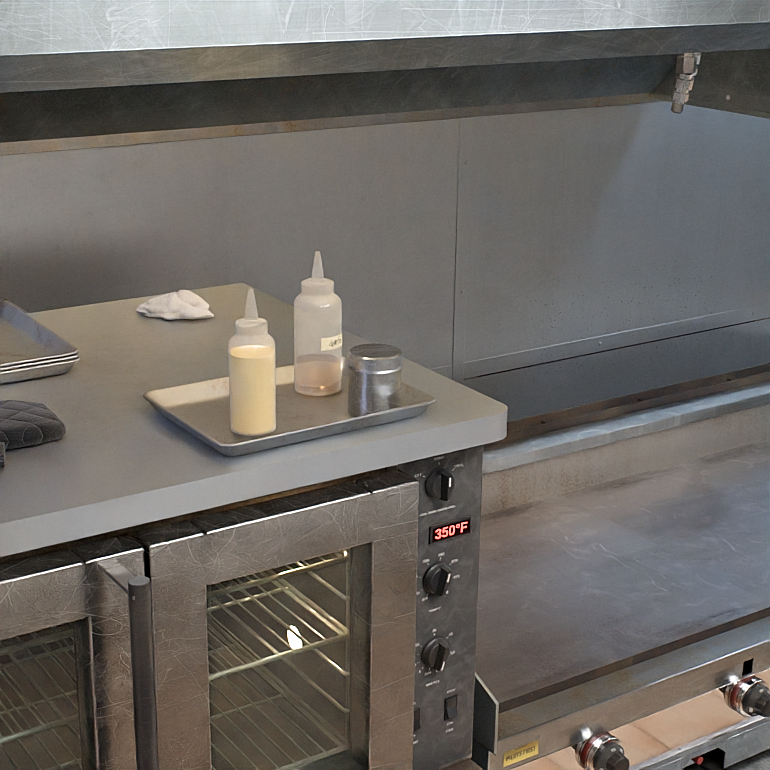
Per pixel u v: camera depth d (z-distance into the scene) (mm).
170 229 2746
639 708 2428
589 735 2374
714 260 3613
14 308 2288
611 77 3184
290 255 2912
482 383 3294
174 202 2735
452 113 3028
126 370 2110
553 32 1394
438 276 3138
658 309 3549
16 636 1633
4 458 1747
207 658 1789
